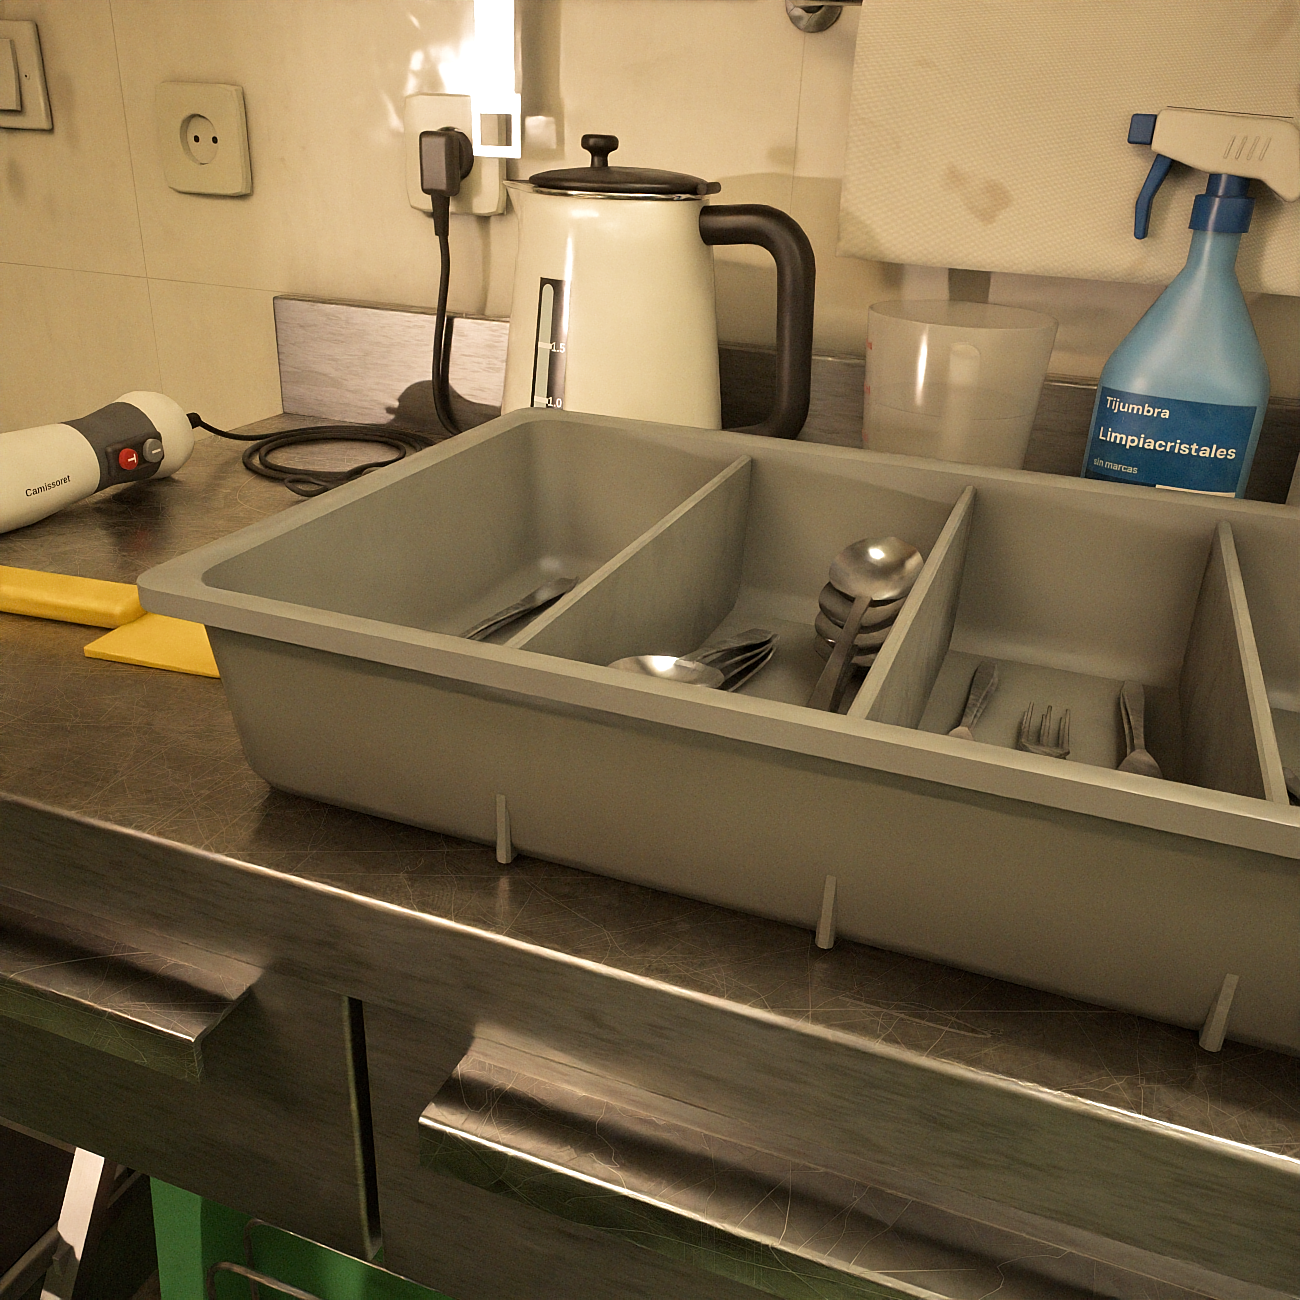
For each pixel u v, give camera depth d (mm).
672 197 710
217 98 974
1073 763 331
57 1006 472
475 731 411
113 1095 543
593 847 418
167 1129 538
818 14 795
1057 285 811
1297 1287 339
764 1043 376
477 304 972
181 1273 995
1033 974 374
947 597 566
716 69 837
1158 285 789
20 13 1022
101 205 1067
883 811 365
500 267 952
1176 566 589
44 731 515
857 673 573
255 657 434
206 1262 978
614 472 681
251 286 1043
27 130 1065
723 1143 413
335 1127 493
